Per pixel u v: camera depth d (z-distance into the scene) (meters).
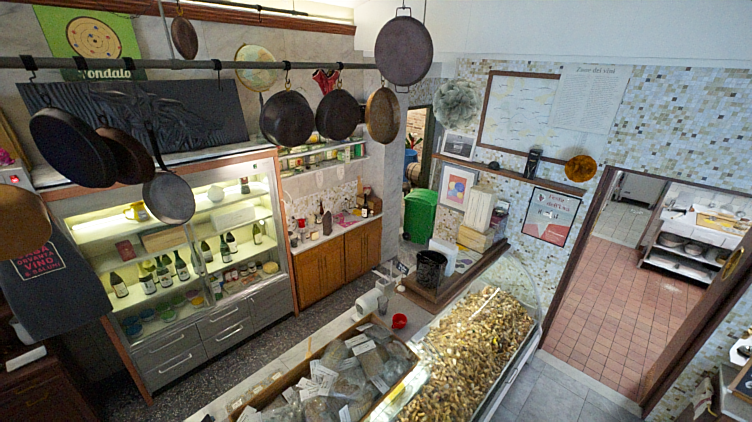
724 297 2.169
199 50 2.390
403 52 1.457
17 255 0.888
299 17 2.826
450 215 3.436
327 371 1.587
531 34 2.233
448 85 1.504
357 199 4.123
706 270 4.332
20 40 1.762
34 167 1.927
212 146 2.469
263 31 2.675
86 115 1.916
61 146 0.884
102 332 2.591
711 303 2.268
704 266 4.593
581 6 1.995
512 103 2.594
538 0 2.139
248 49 2.413
